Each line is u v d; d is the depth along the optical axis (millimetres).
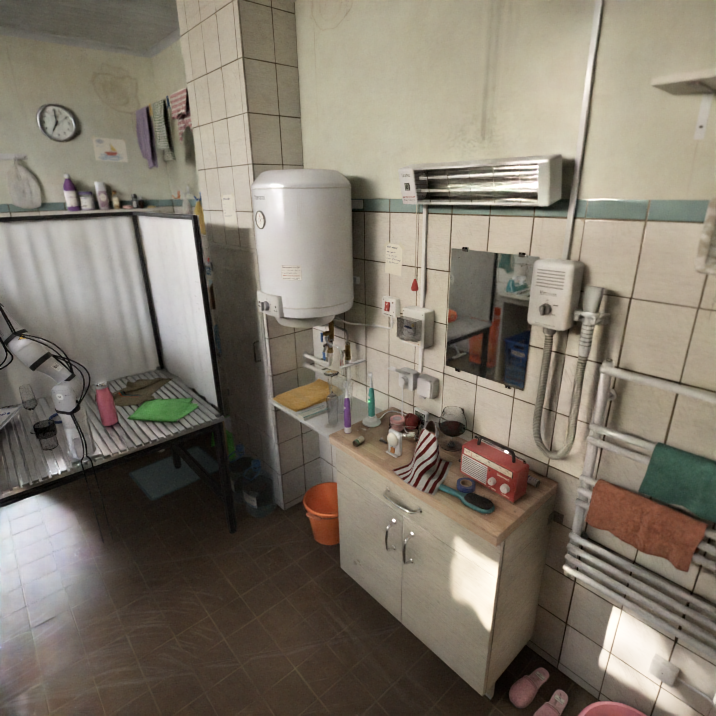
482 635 1492
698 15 982
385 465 1643
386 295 1950
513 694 1617
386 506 1726
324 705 1631
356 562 2005
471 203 1420
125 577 2194
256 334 2345
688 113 1037
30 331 2350
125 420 2206
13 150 2795
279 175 1677
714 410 1142
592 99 1178
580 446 1443
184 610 2015
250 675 1737
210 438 3441
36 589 2131
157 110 2791
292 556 2310
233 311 2487
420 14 1495
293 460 2593
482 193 1431
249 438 2769
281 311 1830
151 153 3017
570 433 1374
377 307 2014
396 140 1702
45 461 1890
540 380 1431
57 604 2051
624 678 1525
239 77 1897
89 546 2392
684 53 1016
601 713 1507
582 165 1237
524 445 1603
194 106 2260
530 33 1253
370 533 1859
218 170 2234
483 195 1375
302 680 1717
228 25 1863
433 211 1654
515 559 1440
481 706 1618
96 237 2448
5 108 2720
